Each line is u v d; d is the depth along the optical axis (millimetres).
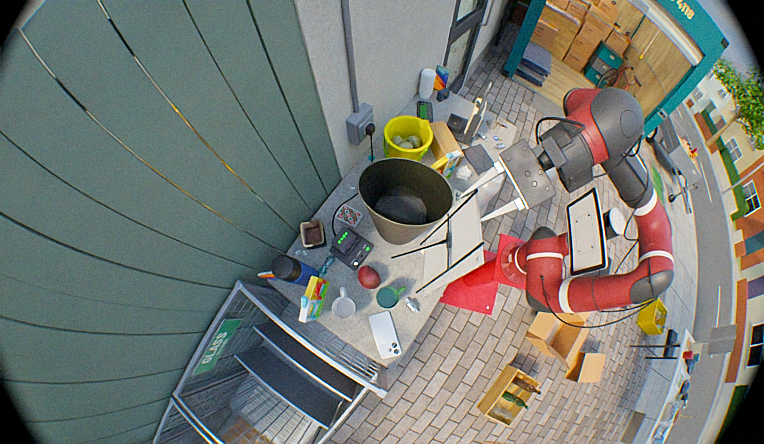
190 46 212
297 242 880
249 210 571
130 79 158
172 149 289
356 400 725
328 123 663
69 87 72
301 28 366
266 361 914
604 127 188
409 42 761
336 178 939
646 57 1301
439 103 1141
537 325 1250
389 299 795
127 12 90
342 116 706
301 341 572
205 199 415
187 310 484
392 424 1208
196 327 544
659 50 949
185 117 280
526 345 1373
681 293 1245
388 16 553
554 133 247
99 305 209
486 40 2091
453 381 1317
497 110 2194
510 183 1864
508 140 1054
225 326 626
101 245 206
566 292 490
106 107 144
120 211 229
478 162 995
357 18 465
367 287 770
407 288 813
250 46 308
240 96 362
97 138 148
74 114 97
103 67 108
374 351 733
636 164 266
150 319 356
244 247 620
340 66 545
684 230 1587
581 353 1277
